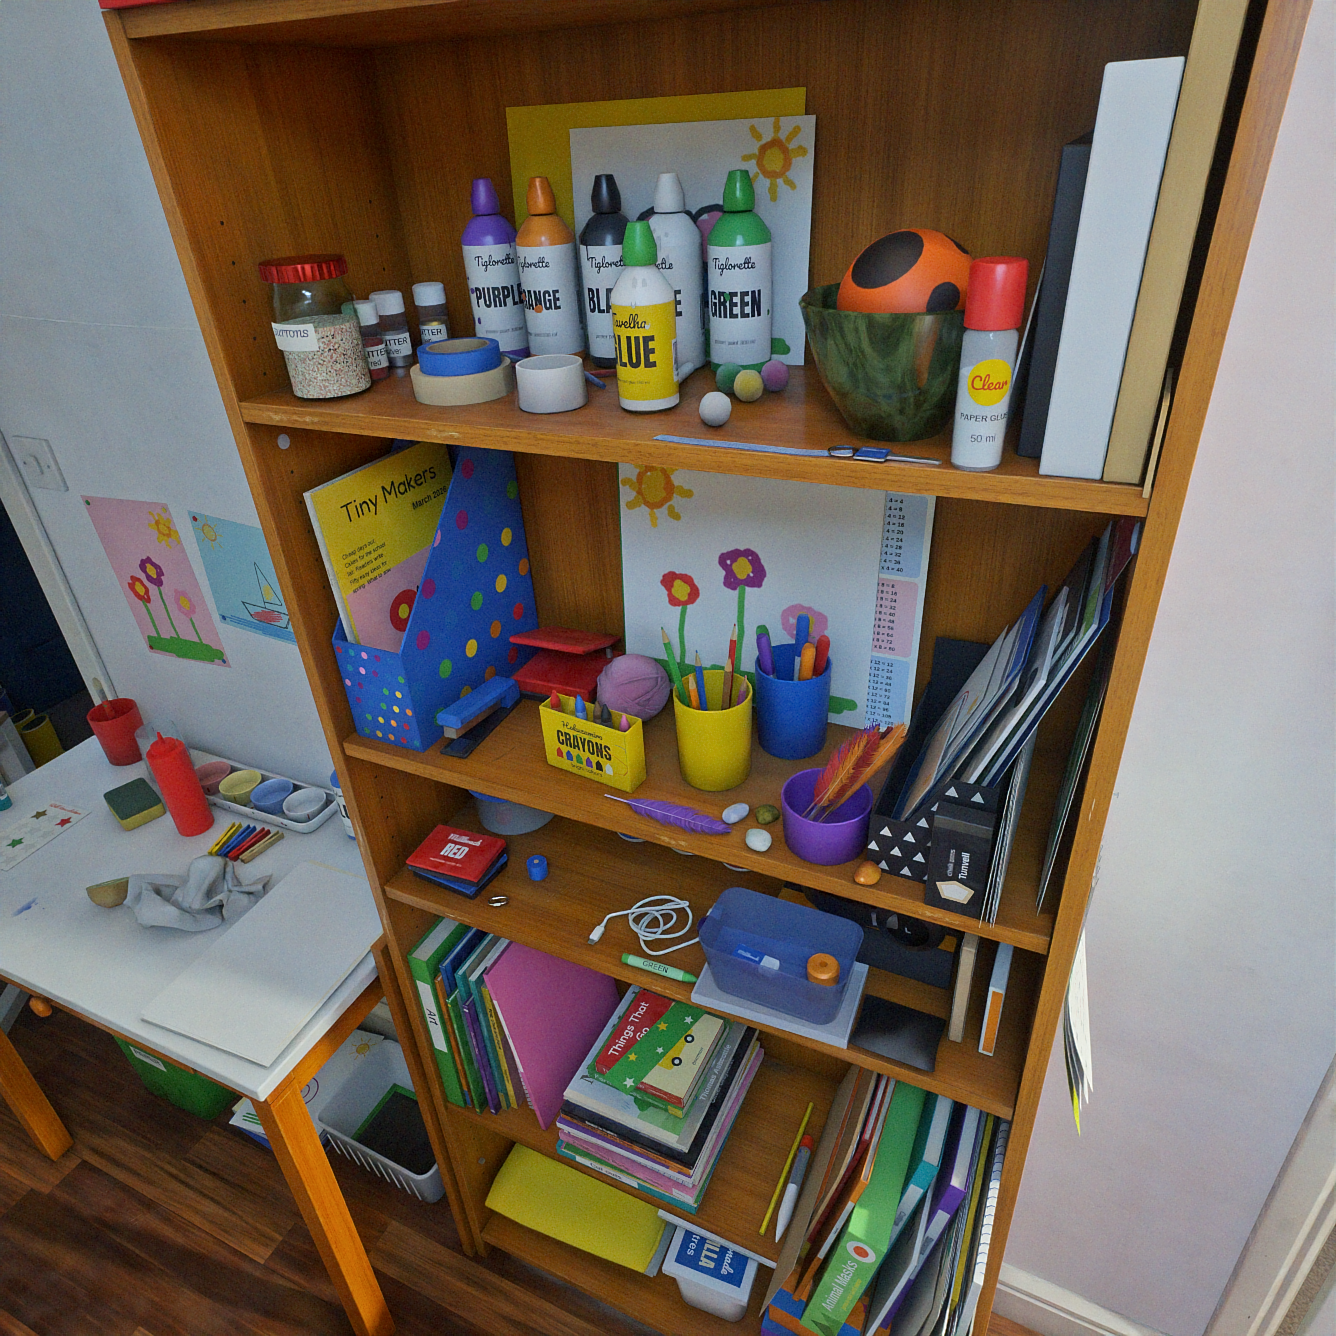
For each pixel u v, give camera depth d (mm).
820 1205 1060
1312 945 972
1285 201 691
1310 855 926
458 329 1037
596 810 929
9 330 1406
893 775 867
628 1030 1325
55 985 1268
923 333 588
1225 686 880
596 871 1176
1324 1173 1086
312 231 899
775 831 888
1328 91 653
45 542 1631
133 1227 1705
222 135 799
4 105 1190
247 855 1457
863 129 770
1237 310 735
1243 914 989
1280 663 849
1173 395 542
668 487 1006
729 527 994
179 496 1425
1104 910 1062
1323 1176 1089
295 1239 1668
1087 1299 1417
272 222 857
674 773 974
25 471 1554
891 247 608
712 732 902
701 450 674
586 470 1055
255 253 847
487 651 1107
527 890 1153
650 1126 1239
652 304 710
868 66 747
